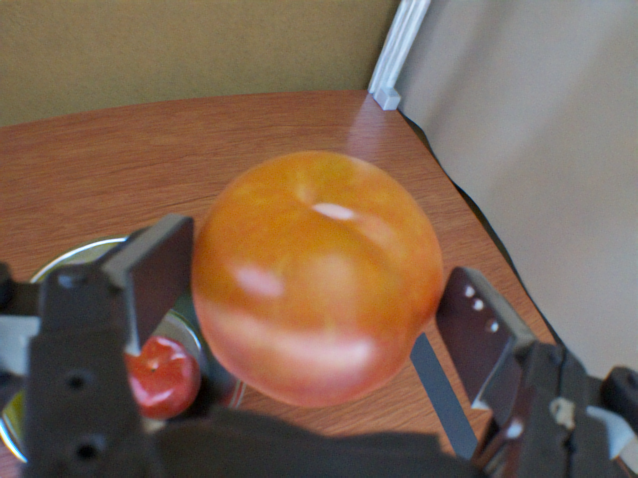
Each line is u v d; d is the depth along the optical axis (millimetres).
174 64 615
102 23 490
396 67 704
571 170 443
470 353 81
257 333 77
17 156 467
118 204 463
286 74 739
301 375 79
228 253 82
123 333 66
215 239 87
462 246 564
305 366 77
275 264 77
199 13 551
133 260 67
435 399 405
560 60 415
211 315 85
